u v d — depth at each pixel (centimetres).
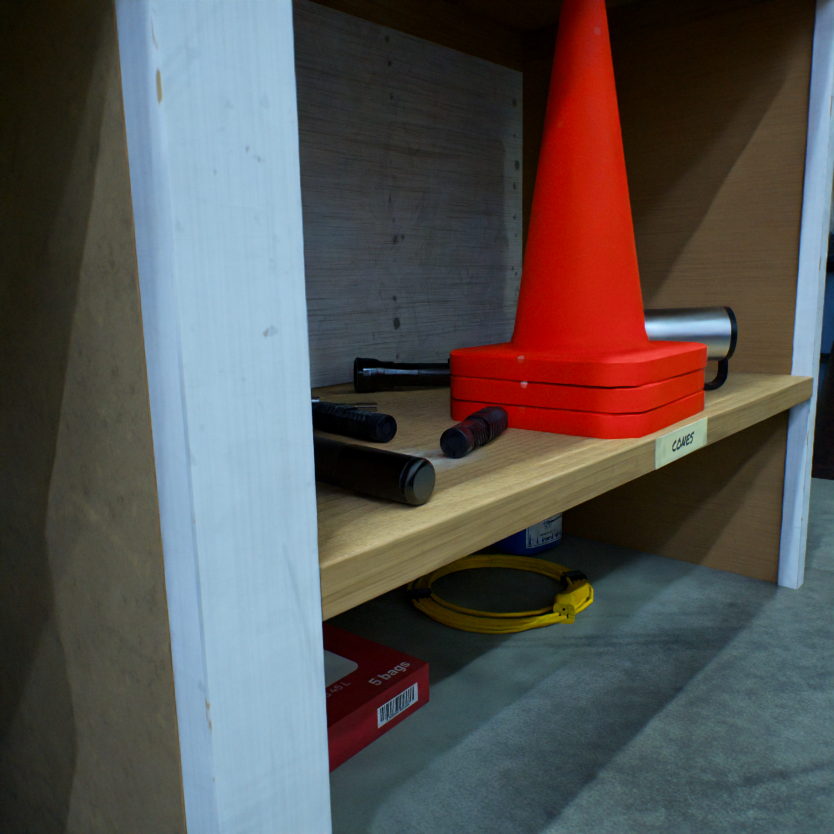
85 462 48.8
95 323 44.9
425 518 57.3
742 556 144.9
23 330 52.5
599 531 165.6
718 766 89.1
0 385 57.1
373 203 138.1
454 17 143.8
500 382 91.6
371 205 137.8
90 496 49.0
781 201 131.1
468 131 156.2
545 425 88.6
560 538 163.2
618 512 161.7
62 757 59.9
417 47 142.5
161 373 40.5
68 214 45.2
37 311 50.4
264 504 44.1
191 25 37.6
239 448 42.4
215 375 40.7
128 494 45.3
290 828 48.3
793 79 127.1
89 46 40.6
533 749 93.1
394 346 146.2
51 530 54.5
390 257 142.9
